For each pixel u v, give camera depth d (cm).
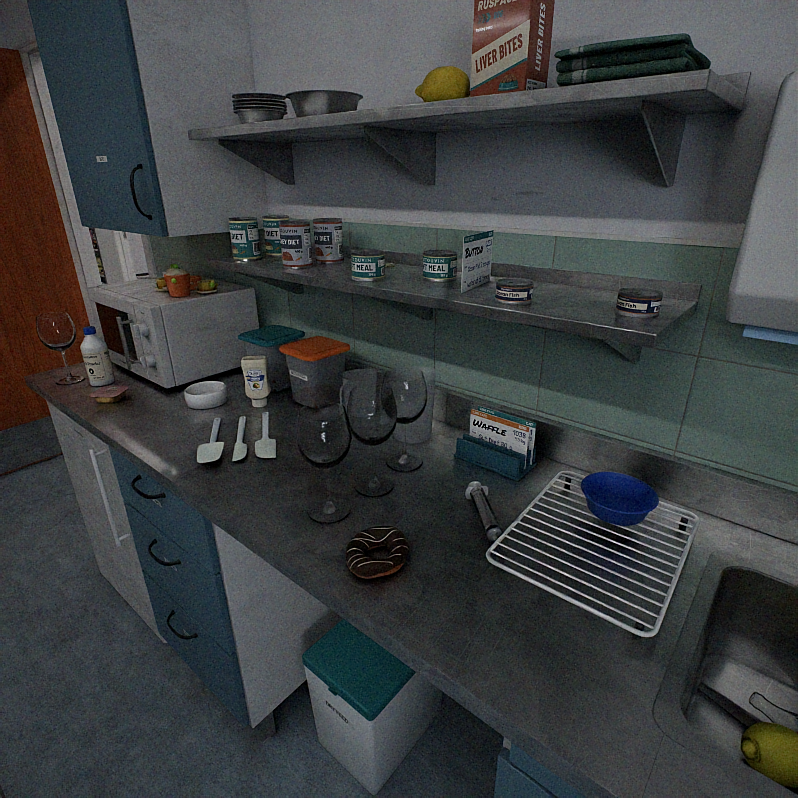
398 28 110.3
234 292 162.5
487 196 109.0
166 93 126.9
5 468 276.0
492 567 84.2
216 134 120.1
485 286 102.4
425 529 93.4
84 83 136.5
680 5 78.4
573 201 97.8
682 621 73.8
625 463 105.0
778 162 67.0
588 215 96.8
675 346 94.1
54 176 265.0
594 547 88.7
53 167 263.7
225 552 115.6
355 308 146.1
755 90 75.9
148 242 213.5
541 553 87.3
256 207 154.3
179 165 133.7
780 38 72.4
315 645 133.3
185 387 157.9
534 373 115.0
